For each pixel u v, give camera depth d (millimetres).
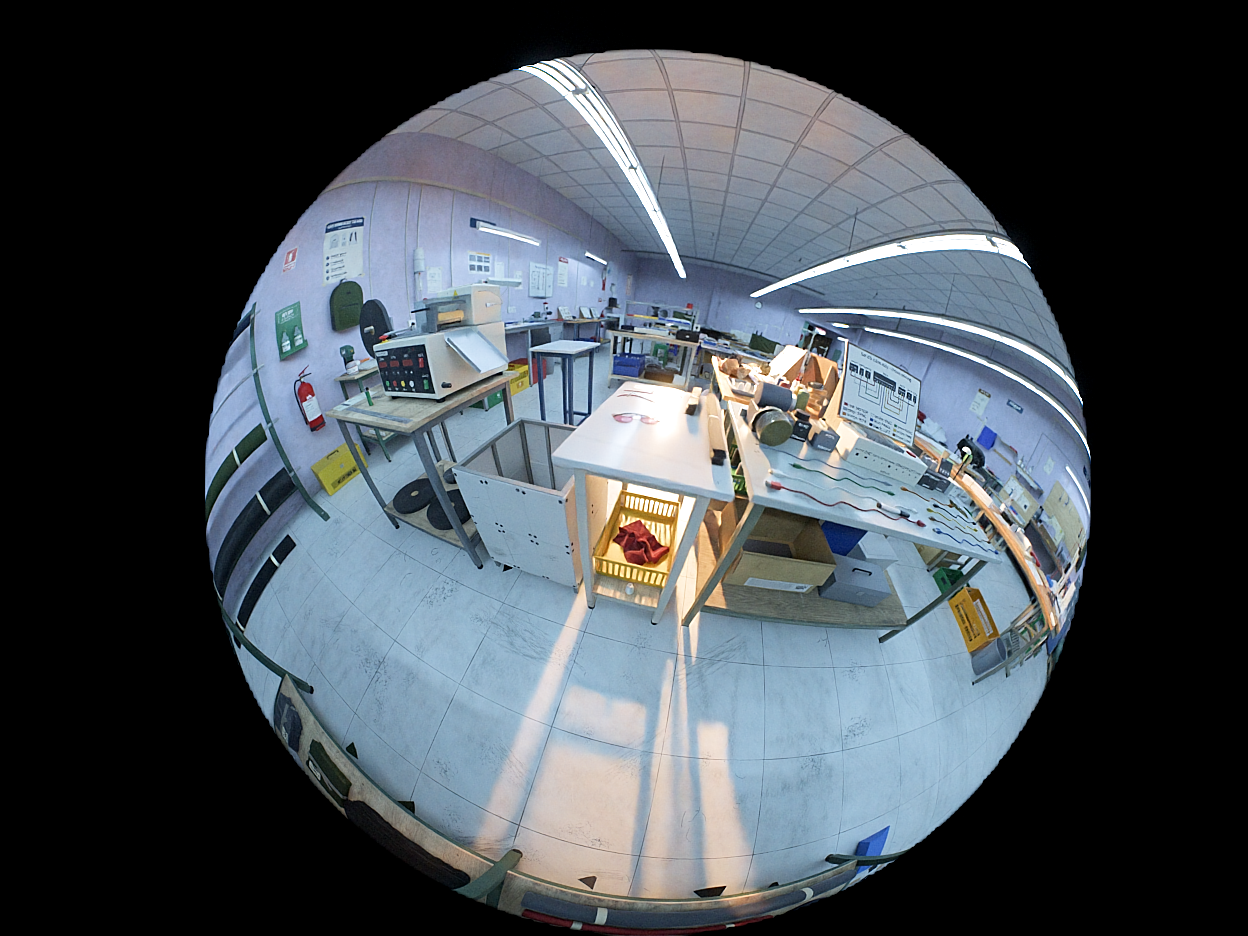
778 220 2664
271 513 638
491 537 944
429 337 534
